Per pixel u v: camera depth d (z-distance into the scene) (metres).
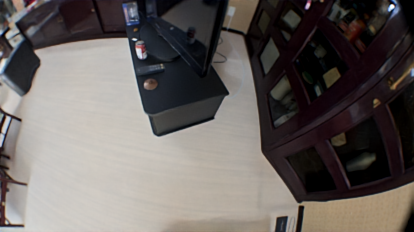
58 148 0.866
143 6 0.787
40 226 0.569
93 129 0.948
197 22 0.432
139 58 0.735
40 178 0.745
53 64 1.276
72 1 0.909
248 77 1.205
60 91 1.094
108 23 1.265
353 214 0.236
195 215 0.740
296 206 0.724
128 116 1.001
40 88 1.118
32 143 0.858
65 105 1.028
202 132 0.967
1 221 0.298
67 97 1.064
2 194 0.410
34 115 0.975
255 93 1.129
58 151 0.856
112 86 1.113
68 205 0.698
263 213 0.728
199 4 0.368
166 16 0.599
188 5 0.416
